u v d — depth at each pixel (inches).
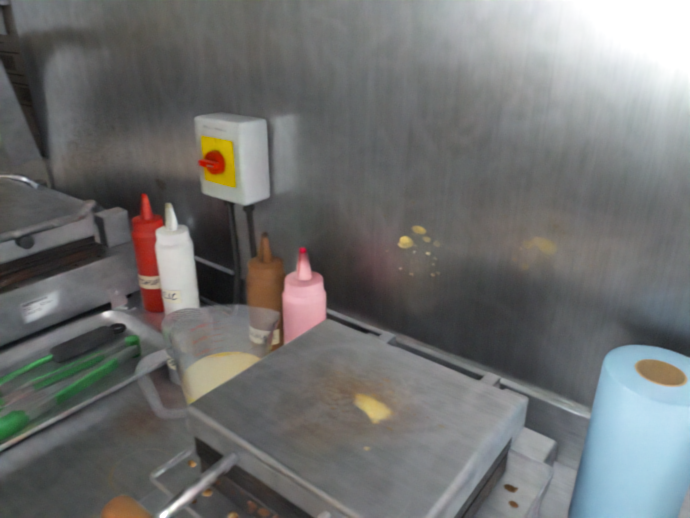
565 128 21.56
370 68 26.14
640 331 22.28
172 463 21.51
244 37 30.48
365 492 15.95
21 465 25.97
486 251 25.44
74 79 42.91
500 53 22.18
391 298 29.95
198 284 40.67
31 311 34.86
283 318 29.97
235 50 31.22
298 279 28.77
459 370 28.17
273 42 29.31
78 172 47.37
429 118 25.06
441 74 24.02
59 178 49.96
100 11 37.96
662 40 18.71
